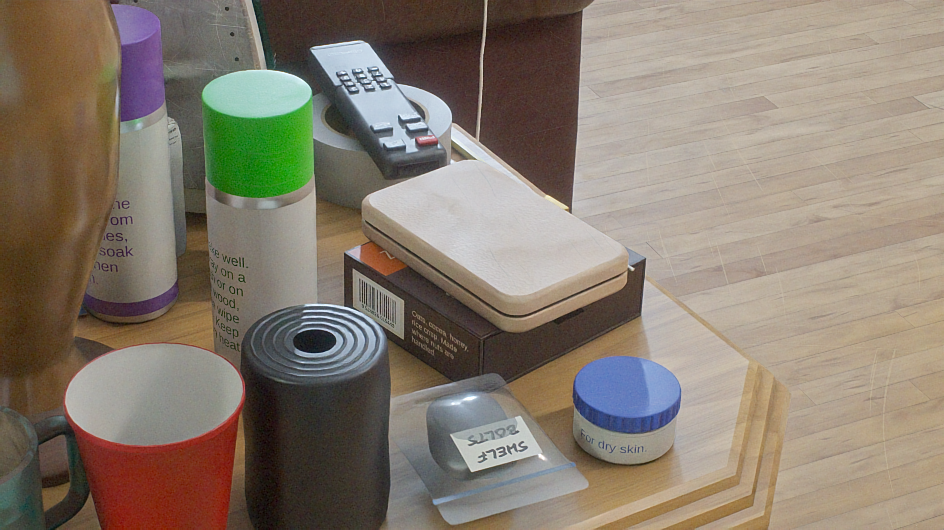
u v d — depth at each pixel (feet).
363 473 3.415
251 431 3.390
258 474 3.426
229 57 4.231
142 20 3.865
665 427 3.704
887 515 6.629
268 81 3.639
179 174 4.248
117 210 3.949
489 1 6.304
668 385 3.740
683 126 9.141
